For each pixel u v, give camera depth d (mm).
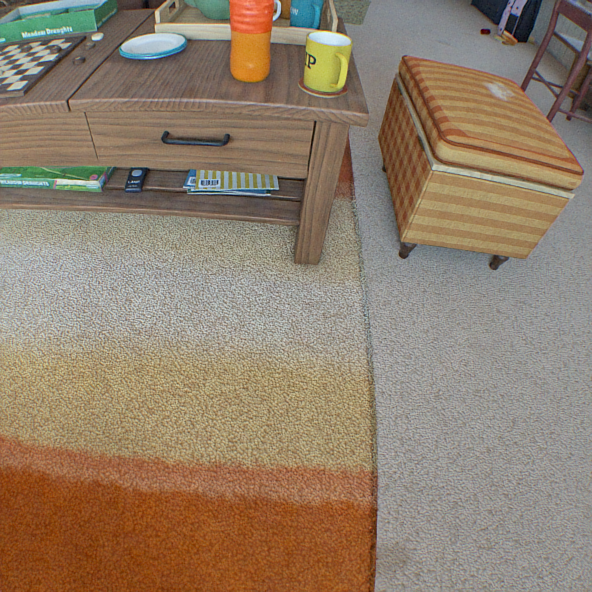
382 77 1743
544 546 615
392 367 858
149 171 1031
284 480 707
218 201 964
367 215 1139
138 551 618
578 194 1308
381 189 1215
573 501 664
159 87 662
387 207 1165
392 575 607
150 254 1014
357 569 610
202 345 869
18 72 718
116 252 1016
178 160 782
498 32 2565
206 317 910
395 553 631
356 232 1088
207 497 683
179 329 889
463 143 710
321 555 627
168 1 821
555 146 728
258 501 683
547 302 980
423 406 805
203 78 685
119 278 966
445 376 846
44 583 564
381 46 2029
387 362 865
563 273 1048
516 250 919
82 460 707
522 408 798
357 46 1992
